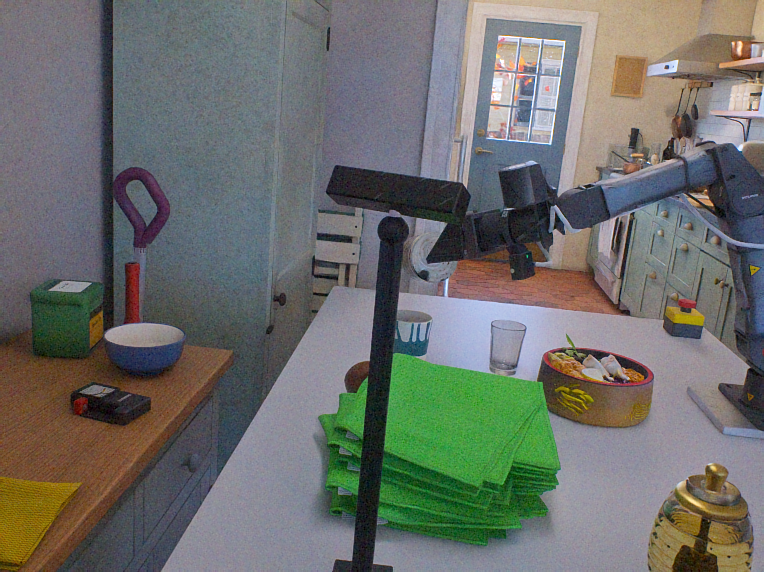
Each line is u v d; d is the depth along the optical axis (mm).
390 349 661
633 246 4987
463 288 5520
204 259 1609
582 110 6178
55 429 992
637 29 6011
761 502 982
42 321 1220
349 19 2265
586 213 1175
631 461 1066
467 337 1571
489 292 5470
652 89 6110
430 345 1497
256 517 843
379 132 2337
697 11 5940
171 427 1053
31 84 1300
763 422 1188
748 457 1114
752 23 4898
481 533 841
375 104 2318
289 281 1848
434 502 838
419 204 610
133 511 1001
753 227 1162
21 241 1321
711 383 1423
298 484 922
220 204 1577
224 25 1488
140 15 1498
